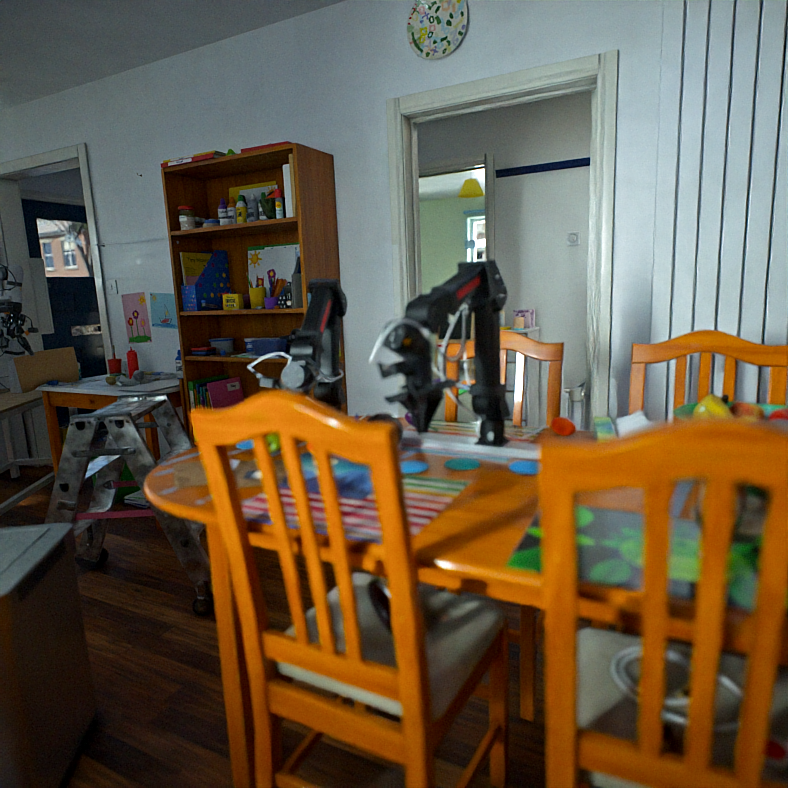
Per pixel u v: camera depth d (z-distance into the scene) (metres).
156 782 1.403
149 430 2.833
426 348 1.168
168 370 3.384
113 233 3.392
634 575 0.818
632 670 1.030
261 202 2.534
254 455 1.520
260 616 1.084
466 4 2.240
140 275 3.350
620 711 0.933
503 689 1.289
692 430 0.592
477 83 2.256
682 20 1.860
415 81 2.388
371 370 2.738
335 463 1.412
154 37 2.736
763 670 0.668
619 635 1.138
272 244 2.853
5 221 3.895
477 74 2.268
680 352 1.609
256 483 1.282
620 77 2.042
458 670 1.070
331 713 1.040
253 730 1.346
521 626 1.504
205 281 2.867
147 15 2.523
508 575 0.847
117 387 3.006
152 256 3.277
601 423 1.491
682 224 1.962
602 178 2.113
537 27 2.138
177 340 3.305
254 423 0.890
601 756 0.800
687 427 0.596
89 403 2.981
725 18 1.807
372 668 0.976
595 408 2.276
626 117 2.056
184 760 1.466
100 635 2.033
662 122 1.936
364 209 2.603
